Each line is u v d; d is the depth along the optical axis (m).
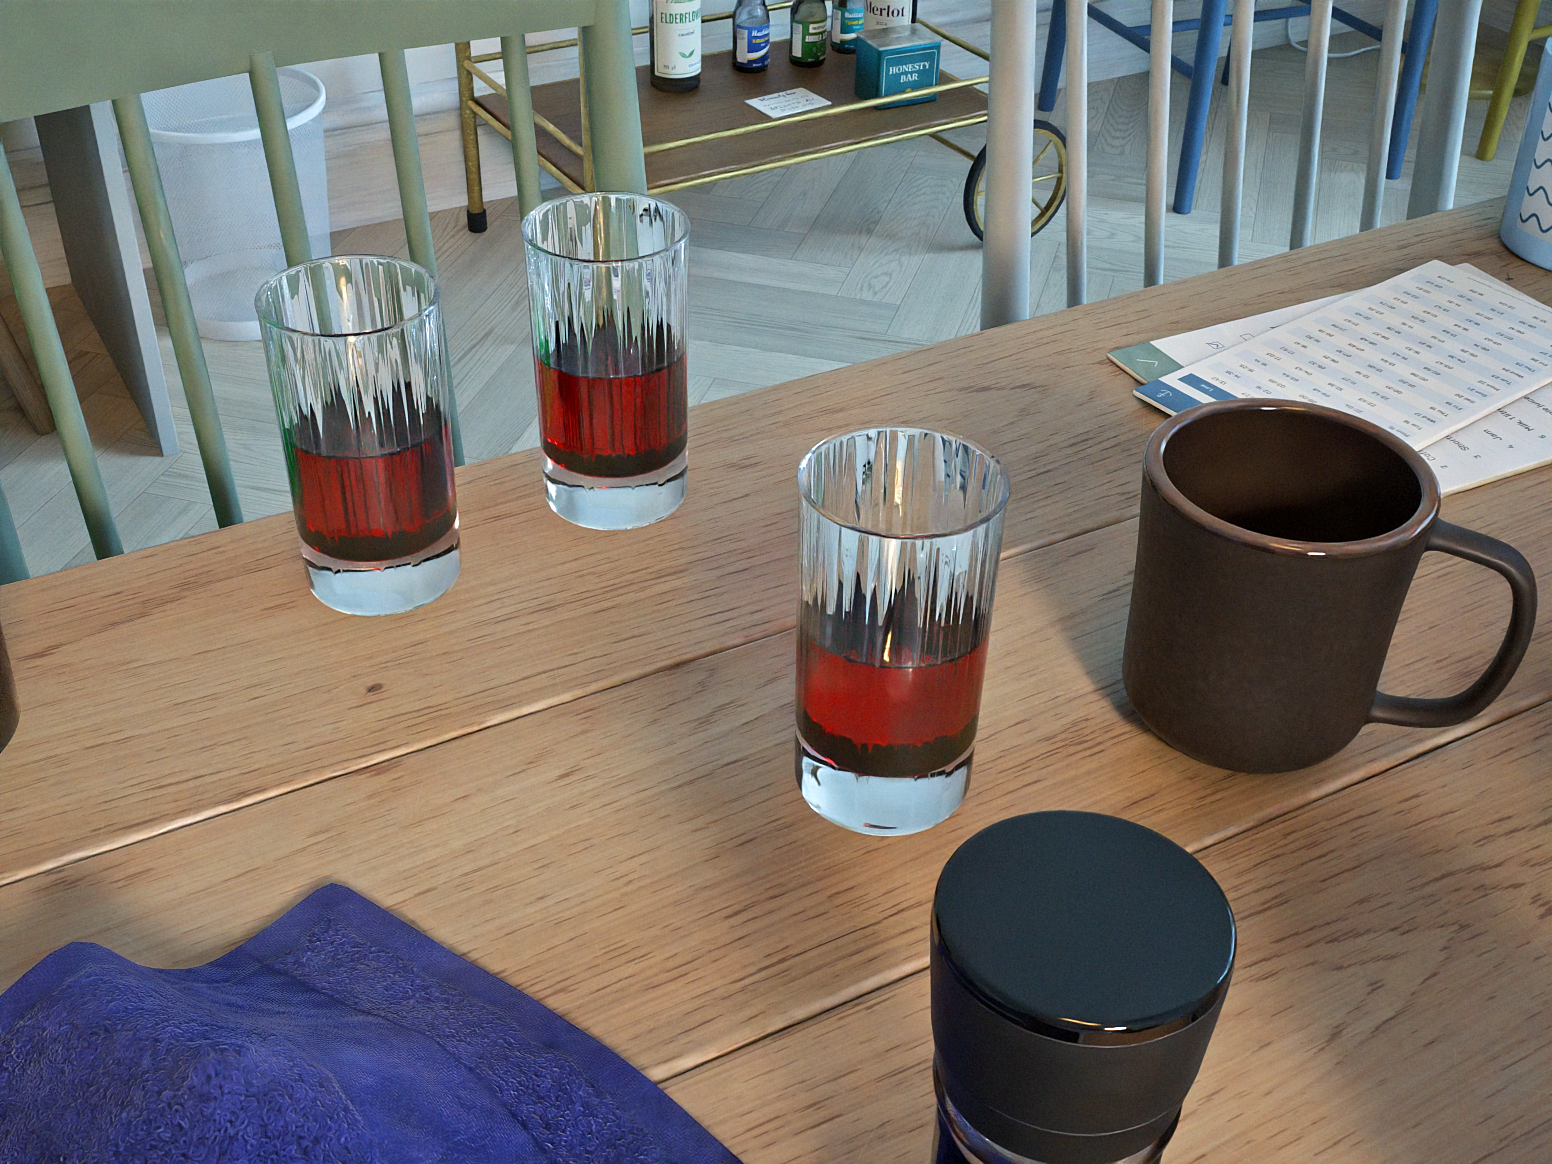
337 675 0.584
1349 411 0.725
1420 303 0.805
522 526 0.657
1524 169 0.844
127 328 2.053
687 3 2.449
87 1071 0.401
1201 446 0.551
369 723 0.565
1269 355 0.762
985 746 0.562
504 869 0.514
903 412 0.729
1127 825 0.322
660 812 0.535
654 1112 0.442
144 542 1.948
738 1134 0.442
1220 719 0.529
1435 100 1.301
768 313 2.416
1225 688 0.522
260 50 0.880
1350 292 0.819
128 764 0.547
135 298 1.972
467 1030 0.453
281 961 0.477
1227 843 0.529
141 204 0.878
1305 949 0.496
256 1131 0.390
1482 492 0.689
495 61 2.602
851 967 0.487
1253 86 3.157
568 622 0.610
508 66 0.949
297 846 0.520
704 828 0.530
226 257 2.465
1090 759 0.558
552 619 0.611
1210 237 2.642
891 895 0.509
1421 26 2.691
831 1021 0.471
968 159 2.862
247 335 2.315
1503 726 0.576
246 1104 0.393
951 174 2.812
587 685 0.583
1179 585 0.514
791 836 0.528
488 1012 0.462
